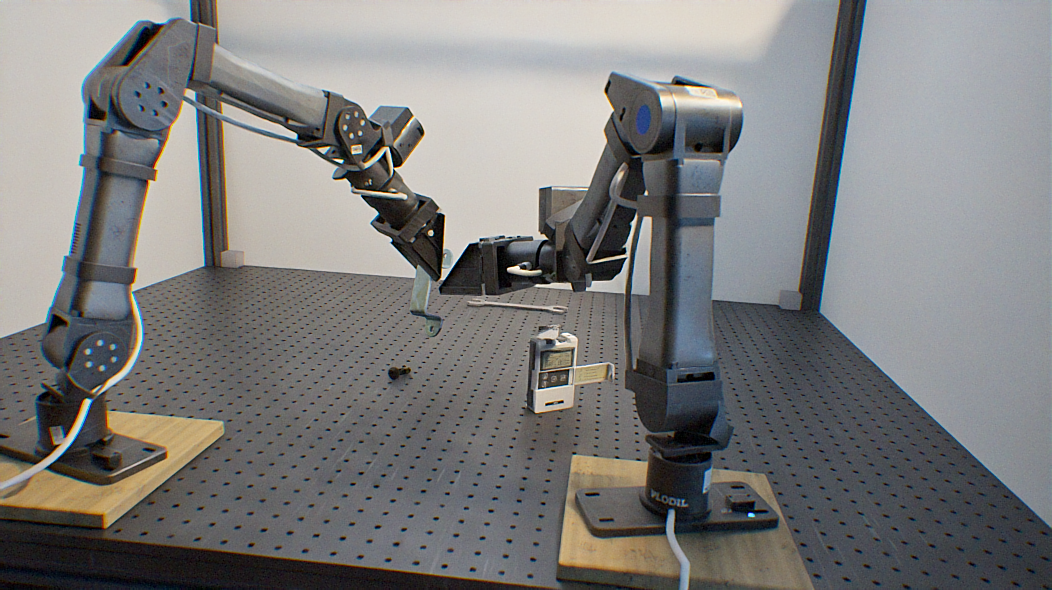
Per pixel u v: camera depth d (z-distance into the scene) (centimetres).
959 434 98.7
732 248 167.8
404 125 102.4
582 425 97.7
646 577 64.0
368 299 156.0
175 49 76.2
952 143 107.1
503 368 118.0
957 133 105.8
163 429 86.6
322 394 103.7
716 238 167.7
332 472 81.9
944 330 105.0
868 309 134.9
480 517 74.3
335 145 94.5
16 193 121.5
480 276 101.7
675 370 69.1
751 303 169.6
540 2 160.8
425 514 74.4
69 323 75.0
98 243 75.7
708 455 73.0
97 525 69.3
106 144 74.5
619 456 89.3
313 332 131.6
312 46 168.5
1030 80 88.5
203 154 173.0
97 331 76.6
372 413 98.1
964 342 99.1
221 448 86.3
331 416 96.6
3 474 75.0
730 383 116.8
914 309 115.4
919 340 112.8
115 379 78.2
